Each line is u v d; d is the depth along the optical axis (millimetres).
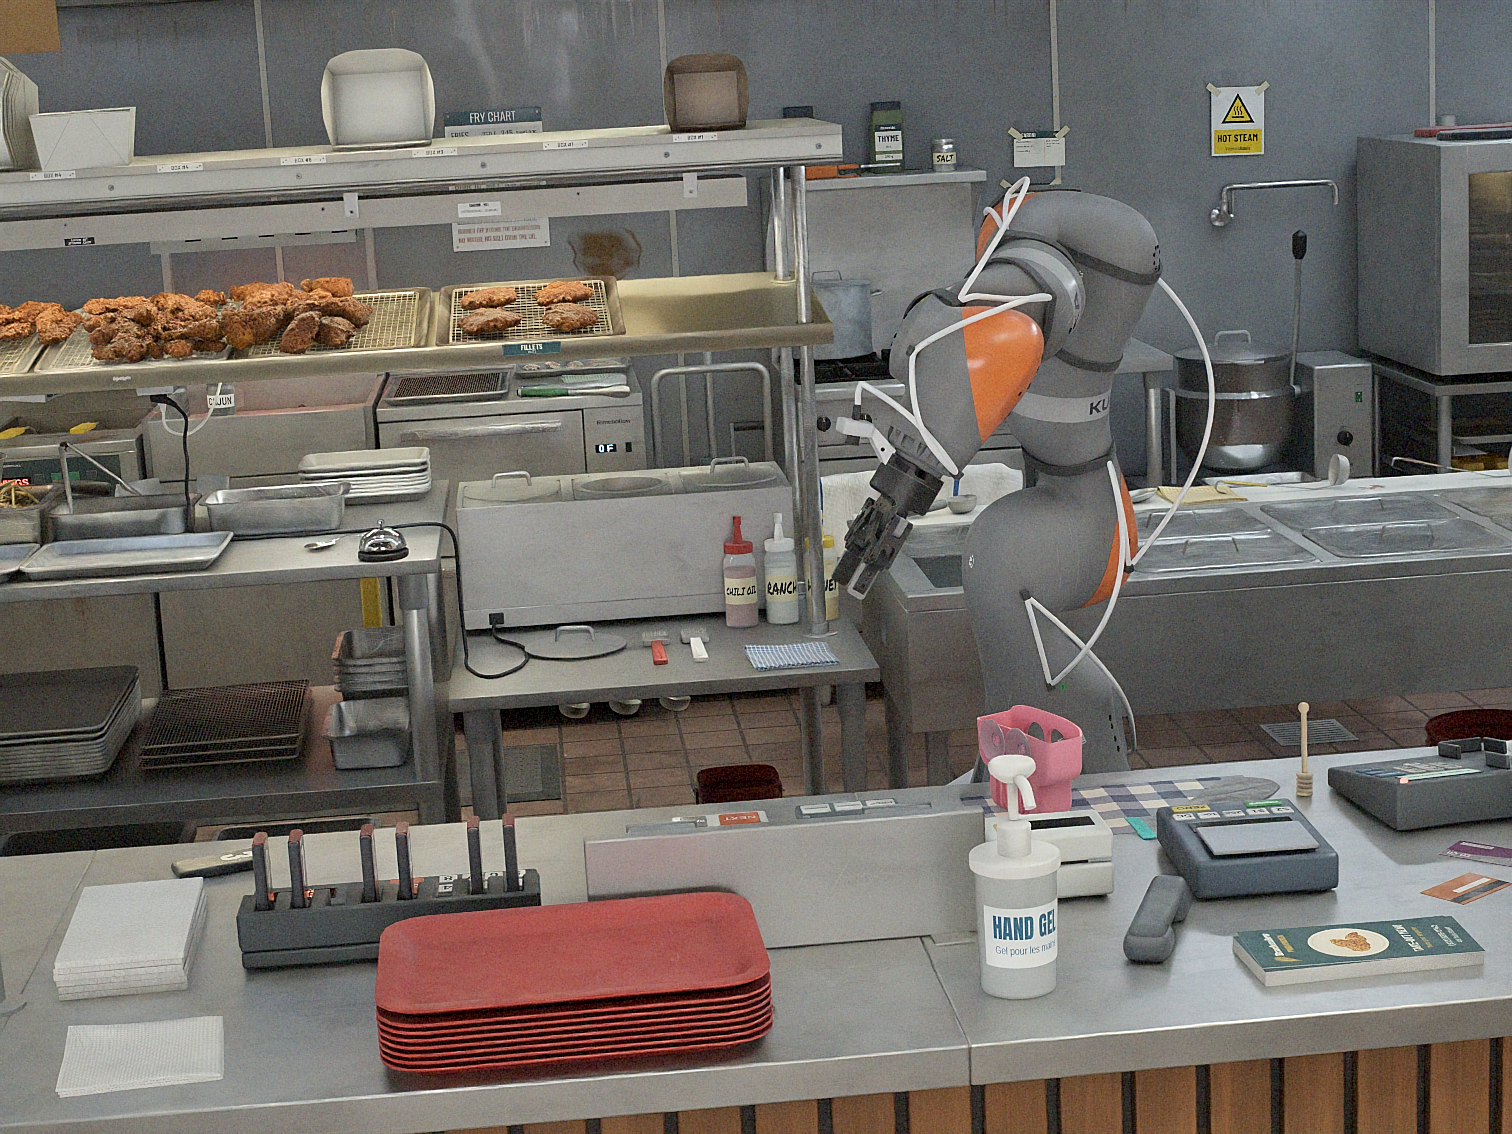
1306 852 2596
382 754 4381
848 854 2518
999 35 7377
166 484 6597
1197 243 7551
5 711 4587
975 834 2526
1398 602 4360
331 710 4542
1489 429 7382
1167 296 7574
